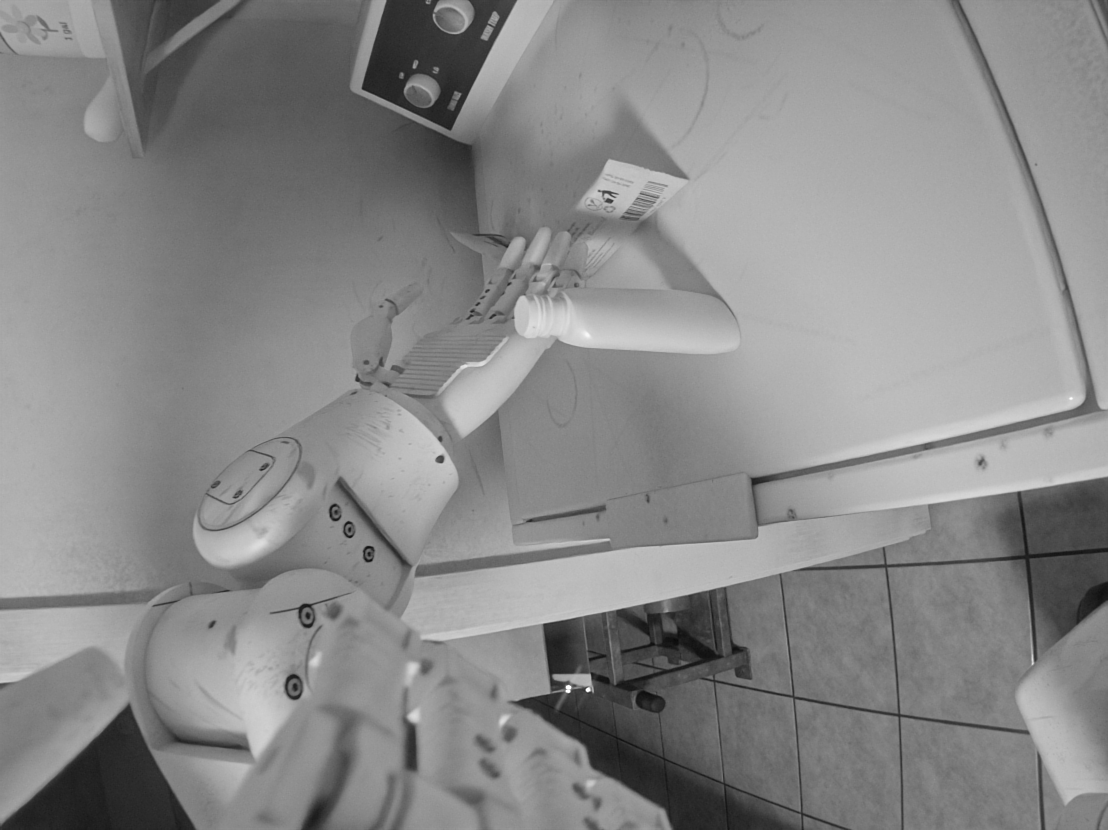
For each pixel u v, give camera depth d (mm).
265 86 816
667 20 421
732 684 1774
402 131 891
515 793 100
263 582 267
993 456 243
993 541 1050
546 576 835
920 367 271
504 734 113
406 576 317
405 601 313
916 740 1188
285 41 840
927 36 241
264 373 754
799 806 1502
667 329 359
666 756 2090
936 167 251
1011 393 229
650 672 2175
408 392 351
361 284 825
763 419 370
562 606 835
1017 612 996
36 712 64
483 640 1601
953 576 1132
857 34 277
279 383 759
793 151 331
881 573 1300
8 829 1875
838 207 307
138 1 562
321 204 822
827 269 318
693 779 1944
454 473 333
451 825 64
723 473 406
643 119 462
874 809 1274
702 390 422
